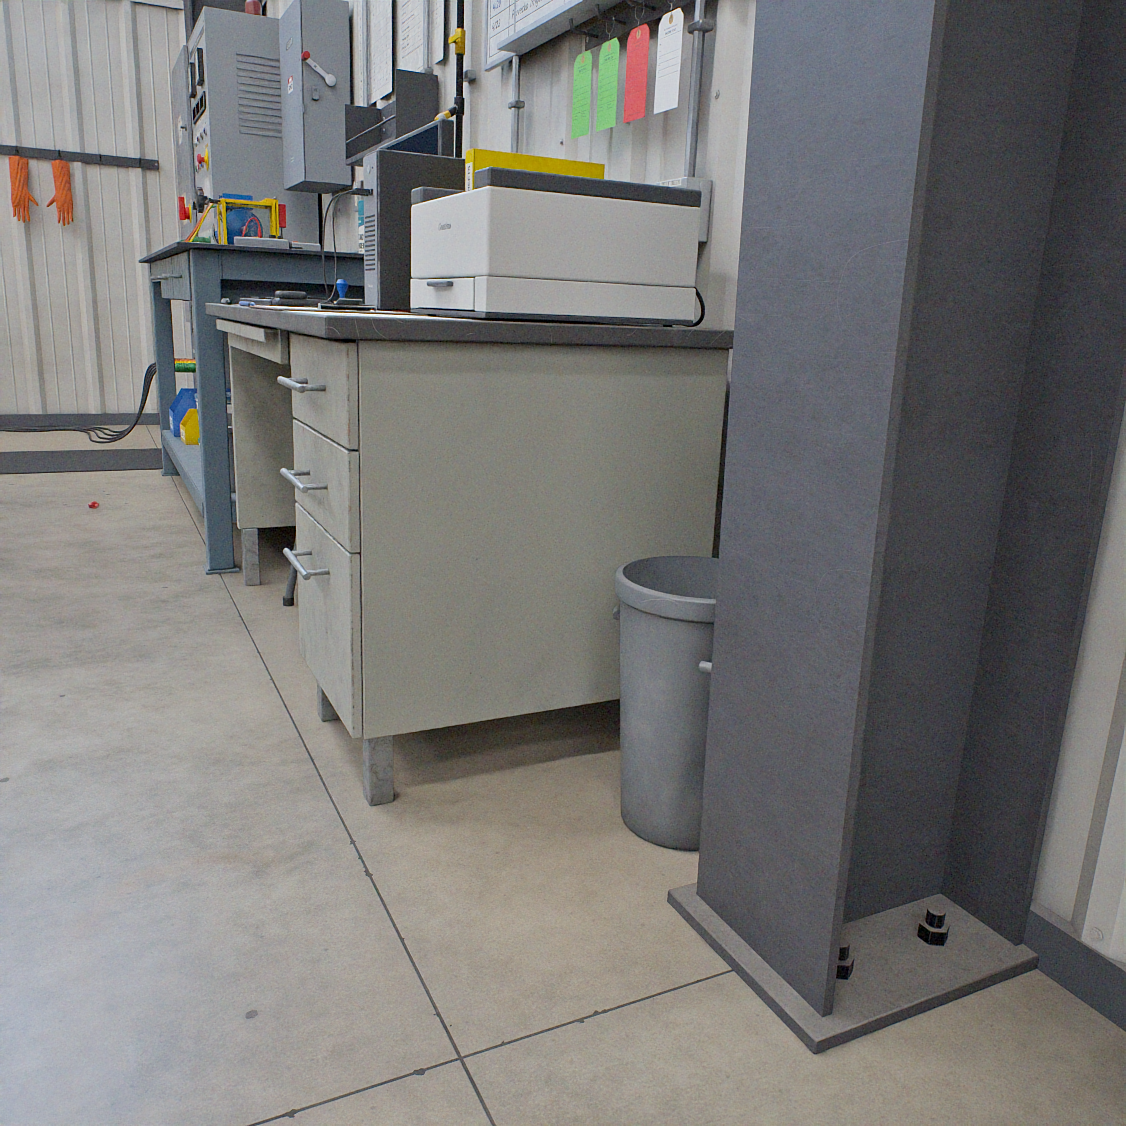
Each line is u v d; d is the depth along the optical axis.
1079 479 1.070
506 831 1.444
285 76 3.885
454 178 1.865
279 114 4.131
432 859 1.363
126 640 2.168
